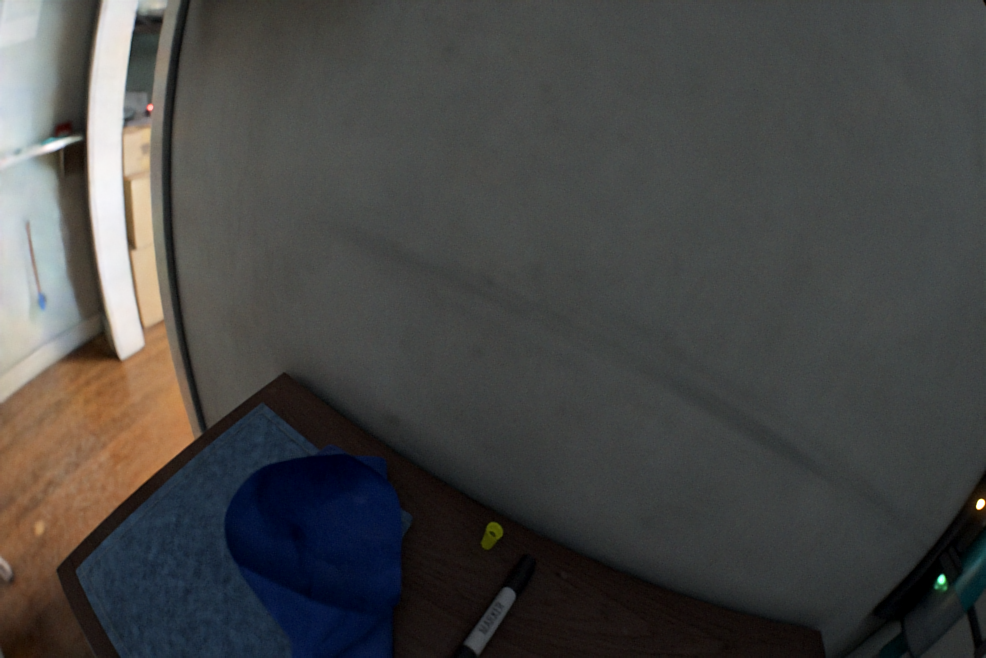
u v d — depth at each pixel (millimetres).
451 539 292
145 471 752
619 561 320
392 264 279
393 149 240
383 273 285
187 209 370
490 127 211
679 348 222
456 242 252
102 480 614
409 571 254
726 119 155
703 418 233
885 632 200
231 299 392
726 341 206
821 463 200
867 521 188
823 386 182
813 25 97
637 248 209
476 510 327
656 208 195
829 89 111
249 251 342
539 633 240
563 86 185
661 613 274
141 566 141
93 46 389
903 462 153
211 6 229
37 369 600
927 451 132
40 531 311
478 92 204
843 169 127
